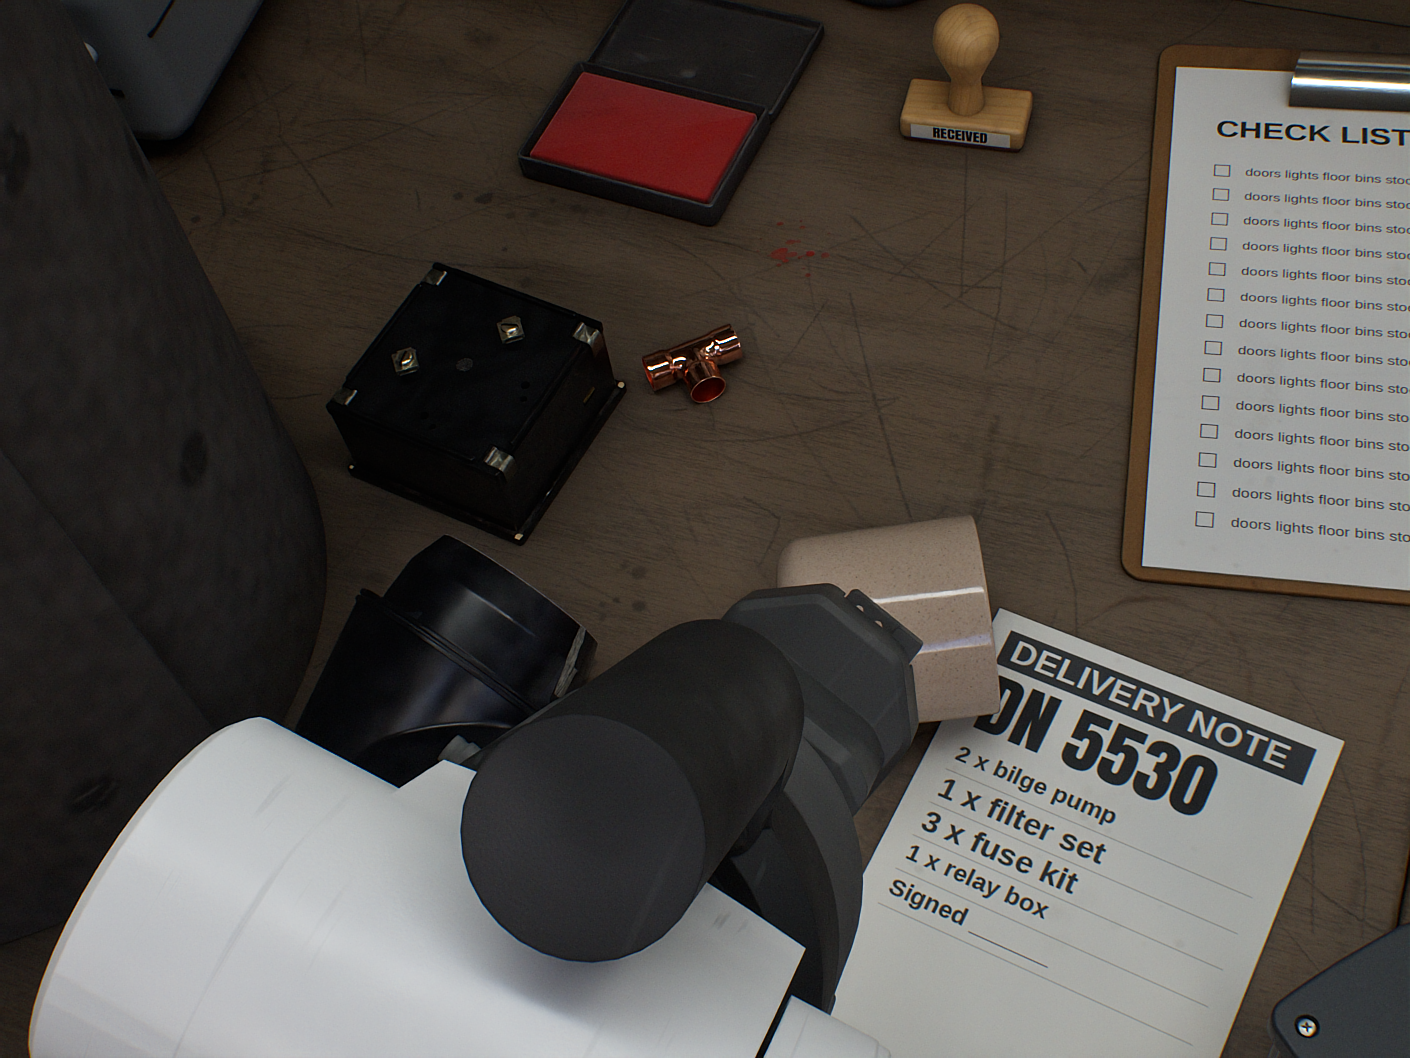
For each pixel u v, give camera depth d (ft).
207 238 3.212
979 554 2.402
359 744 2.350
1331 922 2.370
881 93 3.231
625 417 2.914
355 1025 0.879
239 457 2.458
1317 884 2.399
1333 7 3.201
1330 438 2.742
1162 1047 2.301
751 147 3.146
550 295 3.063
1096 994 2.345
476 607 2.385
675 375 2.903
